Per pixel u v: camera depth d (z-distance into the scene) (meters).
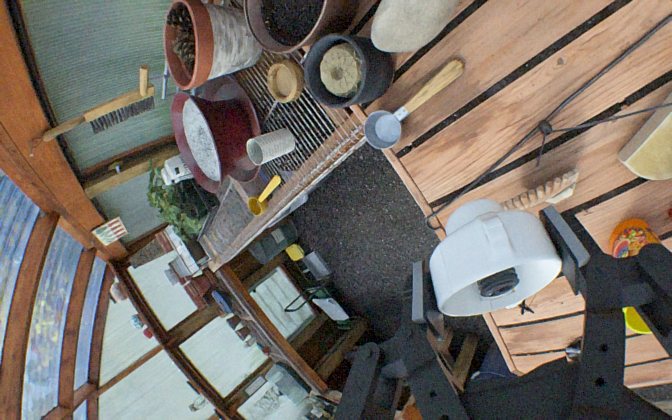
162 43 0.522
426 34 0.216
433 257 0.104
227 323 1.886
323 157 0.497
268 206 0.702
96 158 0.684
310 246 2.154
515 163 0.267
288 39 0.320
